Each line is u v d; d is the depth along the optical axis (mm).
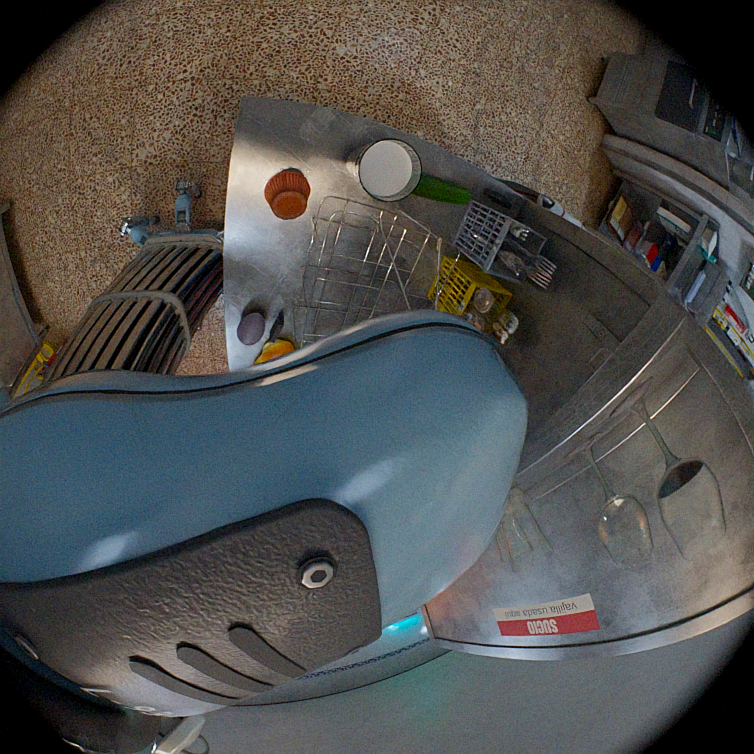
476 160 989
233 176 313
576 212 1251
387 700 1653
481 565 556
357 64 568
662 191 645
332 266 493
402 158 264
